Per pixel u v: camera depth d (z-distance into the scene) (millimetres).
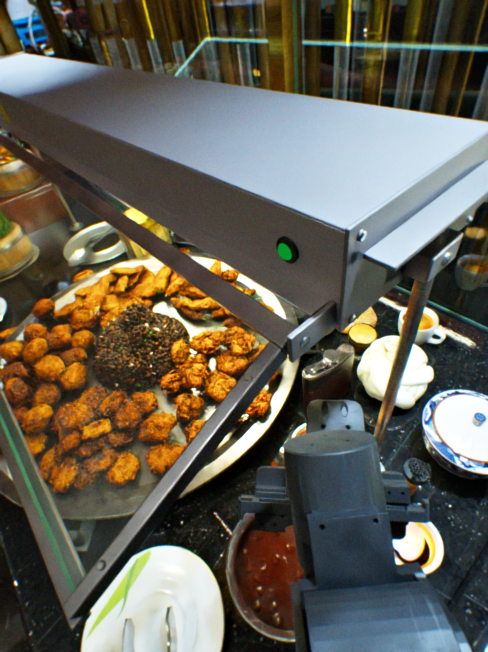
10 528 552
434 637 148
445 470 528
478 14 655
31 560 517
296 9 629
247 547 473
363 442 225
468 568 447
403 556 427
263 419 558
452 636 148
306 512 218
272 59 680
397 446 562
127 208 1246
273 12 625
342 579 199
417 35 672
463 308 738
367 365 591
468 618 380
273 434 602
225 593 461
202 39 1035
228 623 440
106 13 1360
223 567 481
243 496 347
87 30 1478
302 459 218
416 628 152
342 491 209
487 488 505
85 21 1456
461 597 394
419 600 163
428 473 454
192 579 465
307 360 698
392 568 198
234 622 440
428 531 439
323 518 203
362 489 211
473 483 512
